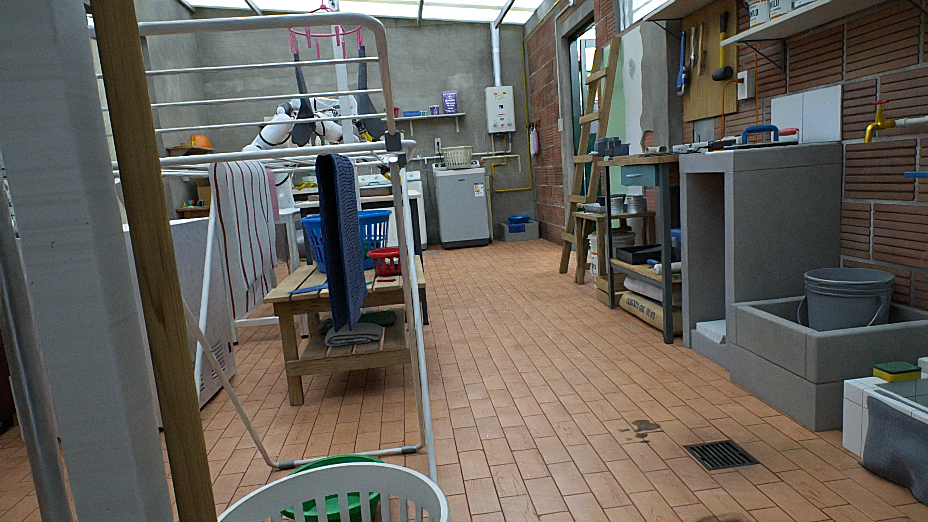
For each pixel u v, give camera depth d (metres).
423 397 1.298
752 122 2.669
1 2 0.381
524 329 3.108
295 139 2.446
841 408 1.737
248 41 6.663
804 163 2.129
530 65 6.771
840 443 1.664
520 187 7.262
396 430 1.989
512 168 7.214
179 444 0.451
